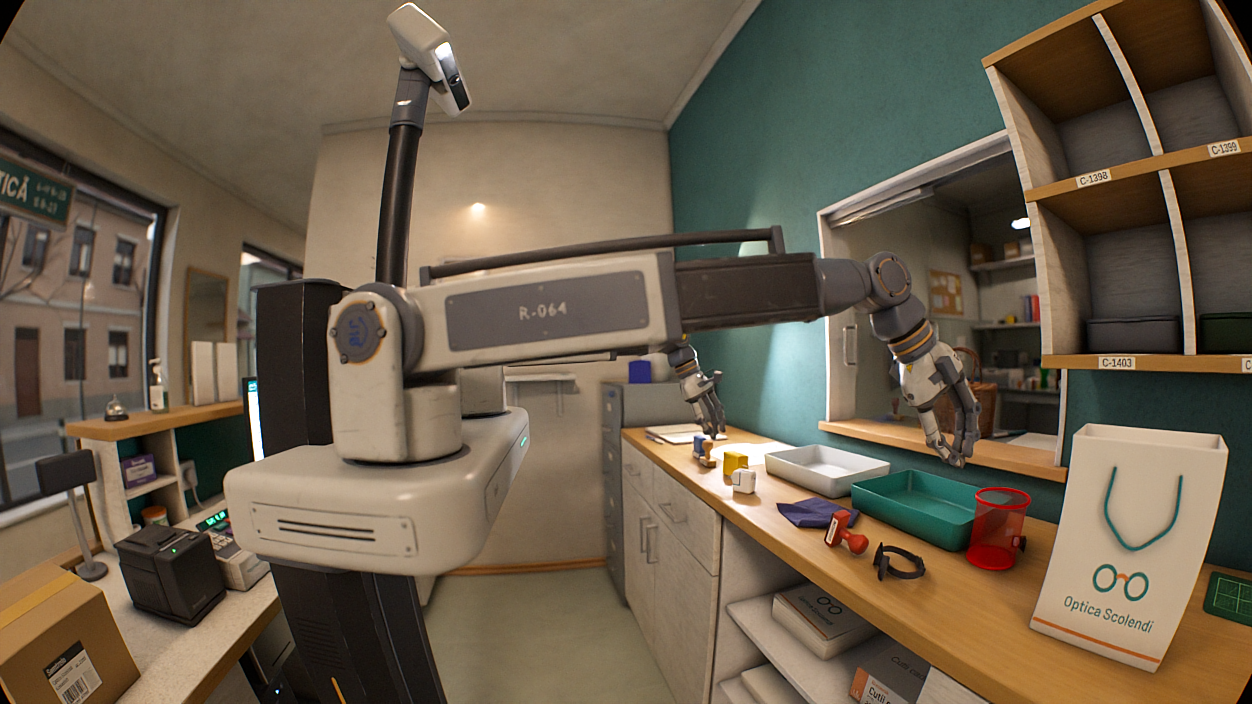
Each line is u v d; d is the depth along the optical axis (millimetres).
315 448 415
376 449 339
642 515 1442
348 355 334
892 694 415
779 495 828
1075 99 284
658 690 1213
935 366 400
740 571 865
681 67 1712
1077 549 215
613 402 1897
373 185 1929
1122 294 313
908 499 693
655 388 1799
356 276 1926
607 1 1254
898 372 490
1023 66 285
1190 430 185
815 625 658
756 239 427
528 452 2153
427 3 1121
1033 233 329
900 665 468
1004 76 320
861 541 509
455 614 1664
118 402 524
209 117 1273
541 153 2142
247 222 2425
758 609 822
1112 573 167
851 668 565
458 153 2036
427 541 310
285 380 454
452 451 412
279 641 509
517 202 2120
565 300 383
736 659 873
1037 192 309
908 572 416
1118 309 324
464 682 1204
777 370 1376
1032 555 373
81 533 290
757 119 1359
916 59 639
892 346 432
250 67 1089
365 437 338
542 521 2171
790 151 1197
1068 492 240
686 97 1958
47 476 219
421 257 2009
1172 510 116
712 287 395
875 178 864
